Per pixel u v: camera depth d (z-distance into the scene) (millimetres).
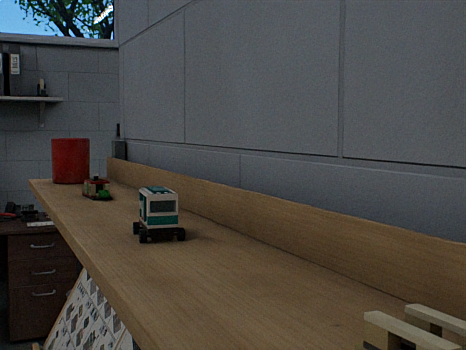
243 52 712
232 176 755
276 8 629
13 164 4187
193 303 387
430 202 418
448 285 356
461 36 386
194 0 872
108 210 818
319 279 450
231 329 338
